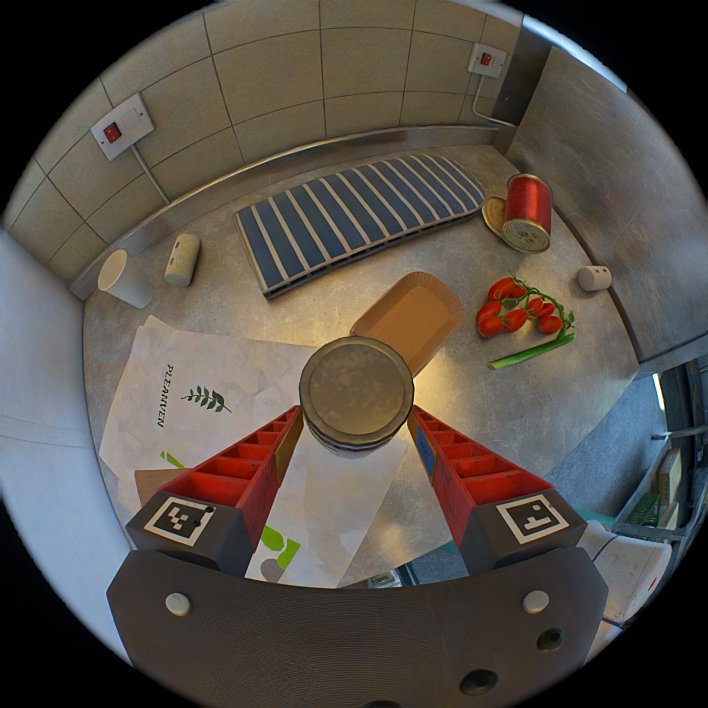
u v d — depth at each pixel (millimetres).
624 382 348
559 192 416
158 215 347
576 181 352
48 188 123
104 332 353
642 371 366
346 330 359
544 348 346
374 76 275
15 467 89
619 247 332
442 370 348
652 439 1146
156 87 136
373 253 389
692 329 193
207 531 56
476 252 397
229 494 84
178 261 336
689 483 941
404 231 368
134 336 352
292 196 379
